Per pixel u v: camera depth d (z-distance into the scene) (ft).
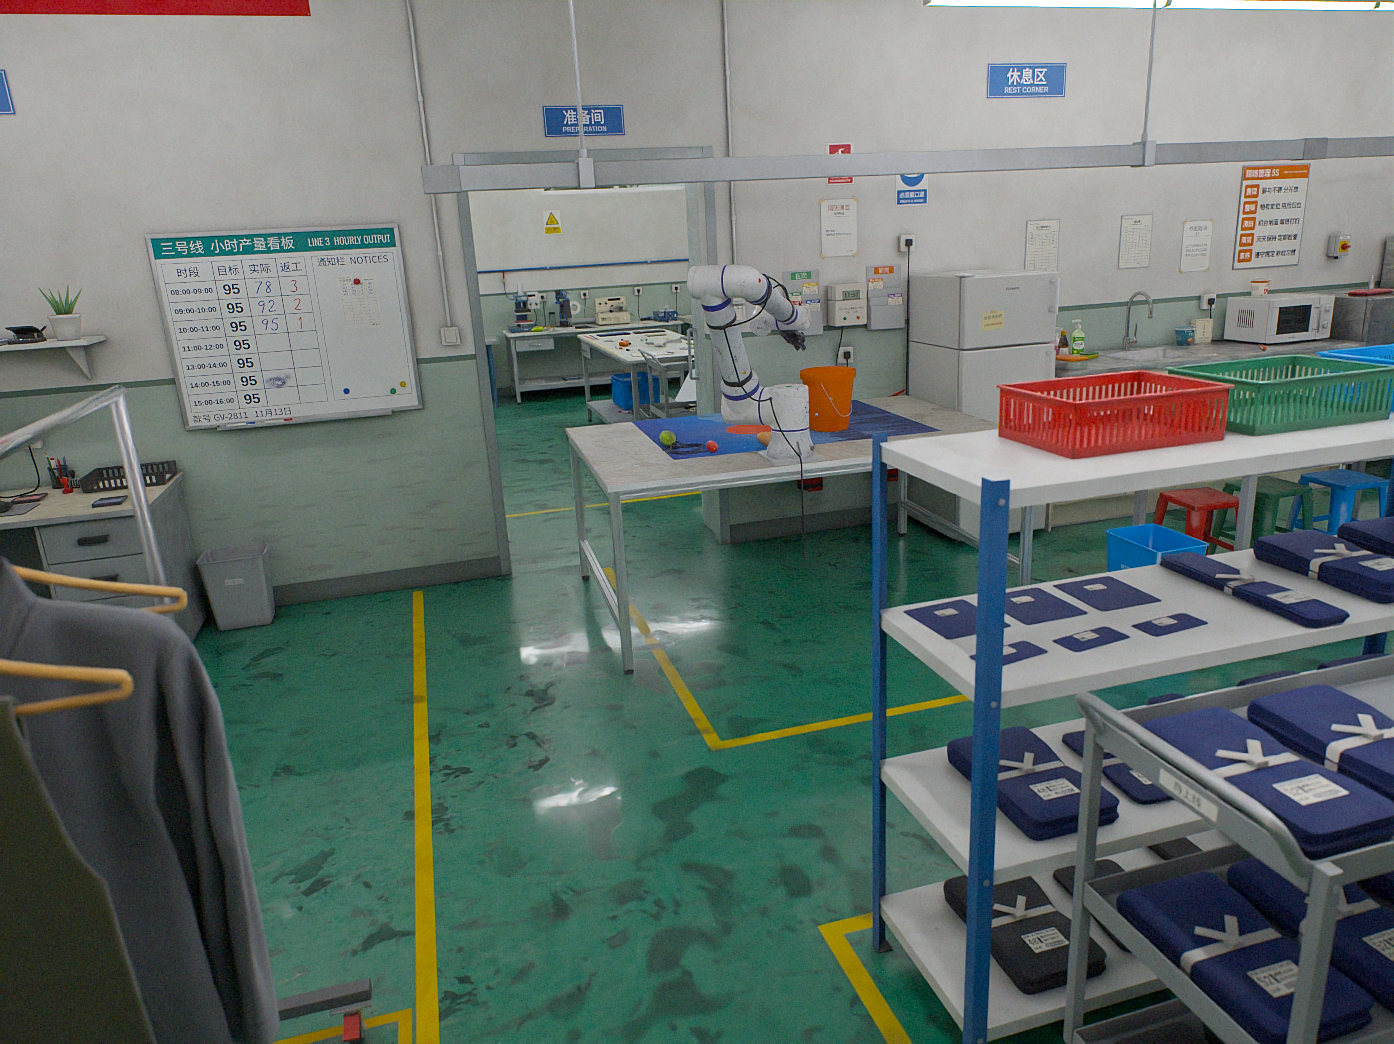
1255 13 18.600
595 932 8.257
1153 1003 7.208
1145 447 6.105
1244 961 5.245
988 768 5.864
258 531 15.978
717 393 17.557
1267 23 18.730
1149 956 5.431
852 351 17.974
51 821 3.242
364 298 15.439
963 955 7.145
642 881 8.871
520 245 36.484
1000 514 5.400
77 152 13.902
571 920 8.418
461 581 17.123
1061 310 19.132
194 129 14.229
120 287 14.498
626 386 29.279
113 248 14.340
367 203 15.137
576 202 36.640
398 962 8.030
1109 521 18.551
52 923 3.332
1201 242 19.613
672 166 9.217
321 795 10.573
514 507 21.771
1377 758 5.013
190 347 14.927
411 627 15.153
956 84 17.304
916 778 7.183
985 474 5.742
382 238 15.281
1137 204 18.981
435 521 16.756
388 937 8.329
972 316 16.320
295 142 14.639
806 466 12.912
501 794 10.409
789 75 16.438
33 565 15.012
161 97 14.011
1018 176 18.113
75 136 13.845
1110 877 5.990
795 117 16.654
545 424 31.522
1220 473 5.790
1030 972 6.725
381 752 11.415
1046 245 18.642
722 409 13.161
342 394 15.730
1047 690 5.859
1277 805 4.653
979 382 16.694
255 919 4.201
